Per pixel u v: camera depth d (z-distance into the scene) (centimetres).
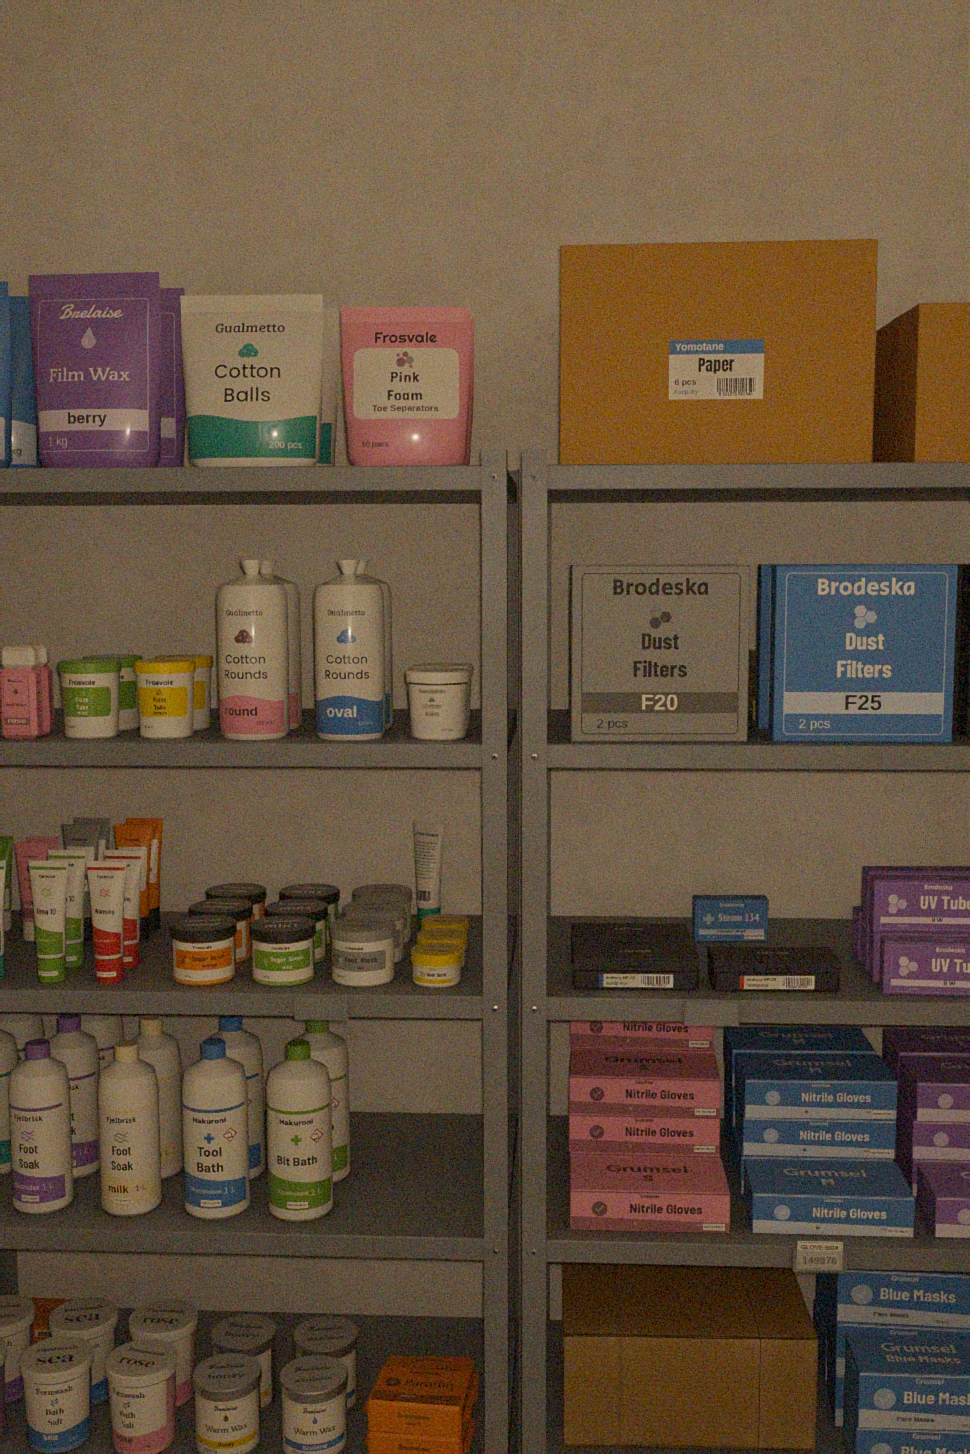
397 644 232.5
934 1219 195.2
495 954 190.1
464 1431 204.5
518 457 228.0
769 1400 205.2
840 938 219.8
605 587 186.9
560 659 231.3
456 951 196.2
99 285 190.7
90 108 225.5
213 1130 198.8
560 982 197.3
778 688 187.8
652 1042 219.5
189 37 223.4
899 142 219.4
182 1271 247.1
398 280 225.9
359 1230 197.6
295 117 223.9
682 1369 205.1
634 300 183.4
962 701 195.6
